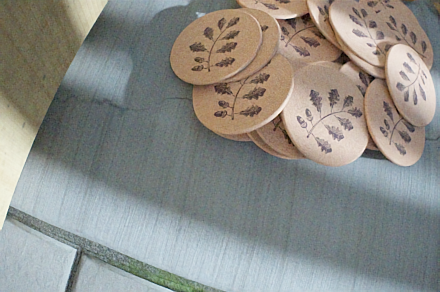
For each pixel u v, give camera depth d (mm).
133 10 391
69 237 303
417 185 341
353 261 310
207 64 340
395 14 407
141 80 358
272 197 327
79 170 320
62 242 299
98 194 314
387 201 333
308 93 318
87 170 321
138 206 314
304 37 370
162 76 362
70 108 342
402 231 323
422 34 406
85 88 351
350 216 325
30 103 204
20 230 295
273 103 303
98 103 346
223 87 335
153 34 380
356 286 301
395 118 343
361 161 346
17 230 295
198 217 315
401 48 361
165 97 354
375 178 341
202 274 297
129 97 351
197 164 332
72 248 298
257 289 296
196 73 340
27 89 196
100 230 303
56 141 328
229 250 307
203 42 356
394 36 381
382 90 346
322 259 309
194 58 350
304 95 316
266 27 343
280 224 318
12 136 192
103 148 330
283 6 370
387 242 318
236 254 306
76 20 229
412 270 309
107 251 302
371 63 345
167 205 317
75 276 288
